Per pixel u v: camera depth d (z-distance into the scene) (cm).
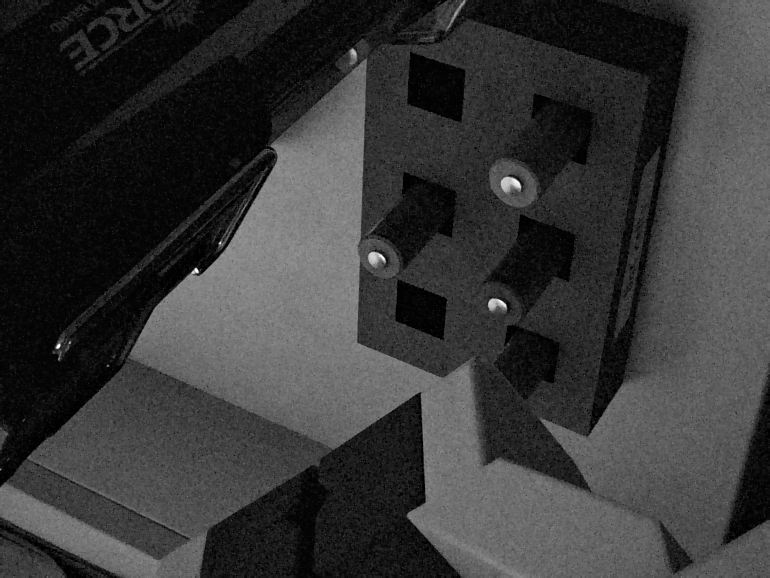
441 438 10.7
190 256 25.2
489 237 54.9
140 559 72.5
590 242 52.7
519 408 11.6
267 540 11.2
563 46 48.9
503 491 9.6
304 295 66.9
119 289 21.5
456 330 58.4
